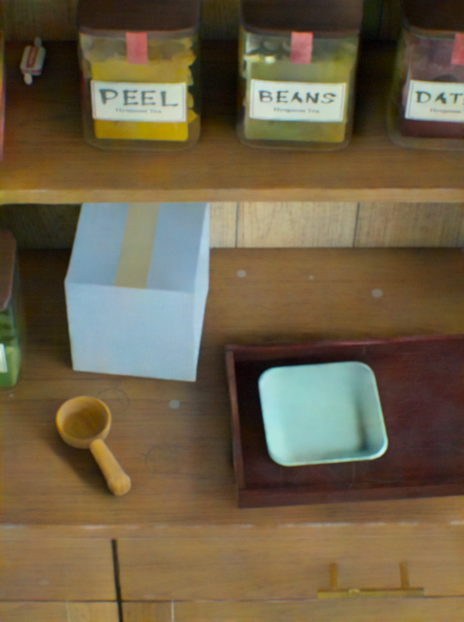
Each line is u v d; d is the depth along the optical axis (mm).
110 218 1737
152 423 1767
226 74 1622
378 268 1909
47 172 1534
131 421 1769
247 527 1691
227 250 1922
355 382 1790
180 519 1693
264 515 1698
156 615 1883
